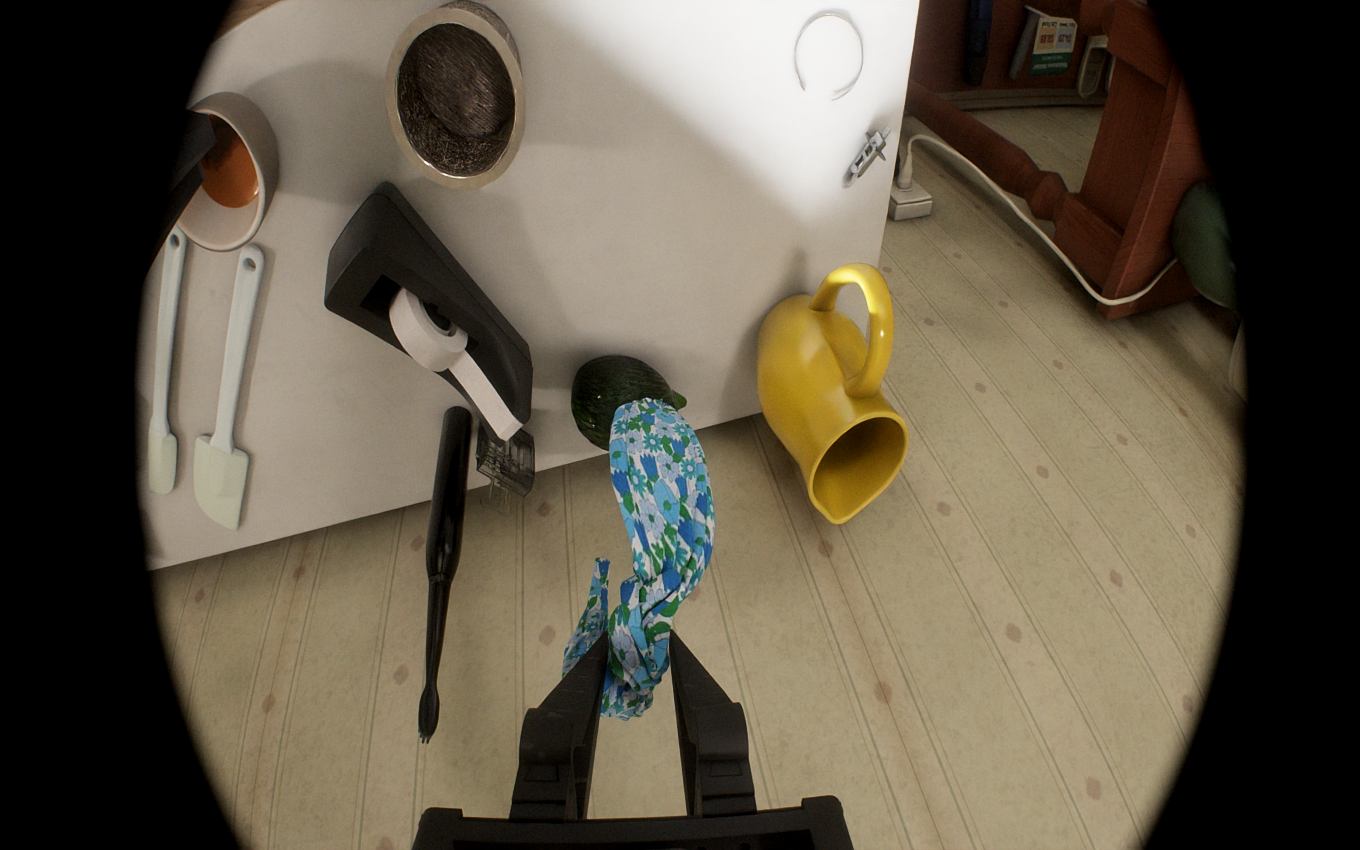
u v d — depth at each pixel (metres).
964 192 0.881
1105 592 0.406
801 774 0.343
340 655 0.404
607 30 0.314
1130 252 0.560
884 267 0.733
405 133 0.262
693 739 0.186
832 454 0.451
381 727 0.368
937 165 0.956
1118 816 0.298
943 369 0.592
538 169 0.349
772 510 0.481
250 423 0.385
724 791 0.167
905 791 0.331
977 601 0.413
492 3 0.288
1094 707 0.349
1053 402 0.551
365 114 0.299
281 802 0.328
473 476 0.481
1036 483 0.483
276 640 0.410
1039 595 0.411
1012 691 0.365
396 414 0.422
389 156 0.317
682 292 0.432
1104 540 0.437
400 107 0.261
